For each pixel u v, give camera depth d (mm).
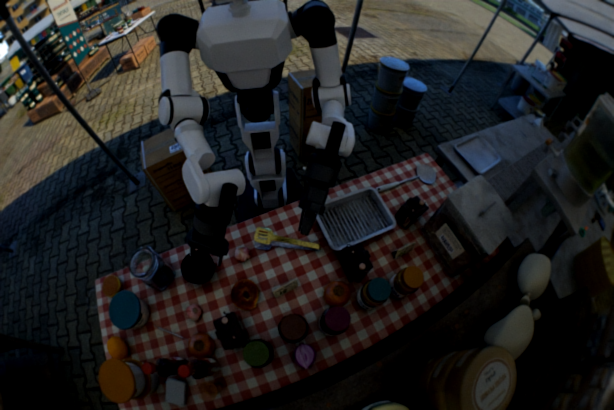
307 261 865
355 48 3260
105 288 800
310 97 1561
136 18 3241
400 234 890
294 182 1750
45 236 1874
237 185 568
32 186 2288
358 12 1272
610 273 345
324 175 602
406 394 474
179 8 6171
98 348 1360
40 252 1779
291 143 2155
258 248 896
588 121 330
